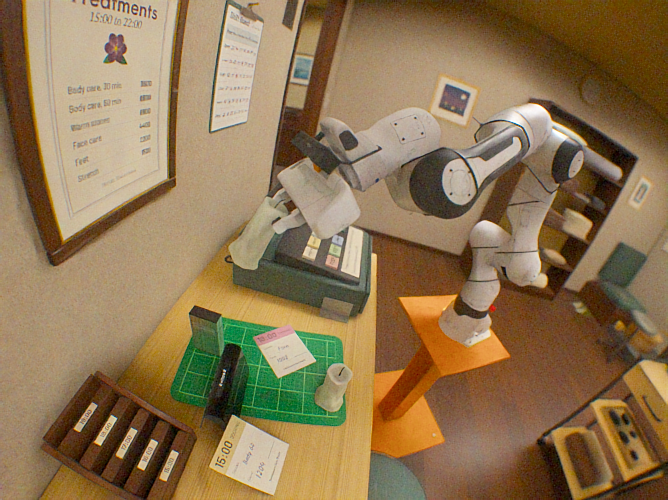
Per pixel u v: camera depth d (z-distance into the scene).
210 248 0.796
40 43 0.150
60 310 0.278
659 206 2.137
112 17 0.214
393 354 1.645
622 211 2.285
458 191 0.346
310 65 3.524
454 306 0.870
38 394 0.235
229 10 0.449
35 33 0.140
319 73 1.784
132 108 0.320
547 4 1.205
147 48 0.295
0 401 0.176
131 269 0.440
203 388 0.478
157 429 0.335
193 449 0.375
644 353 1.944
